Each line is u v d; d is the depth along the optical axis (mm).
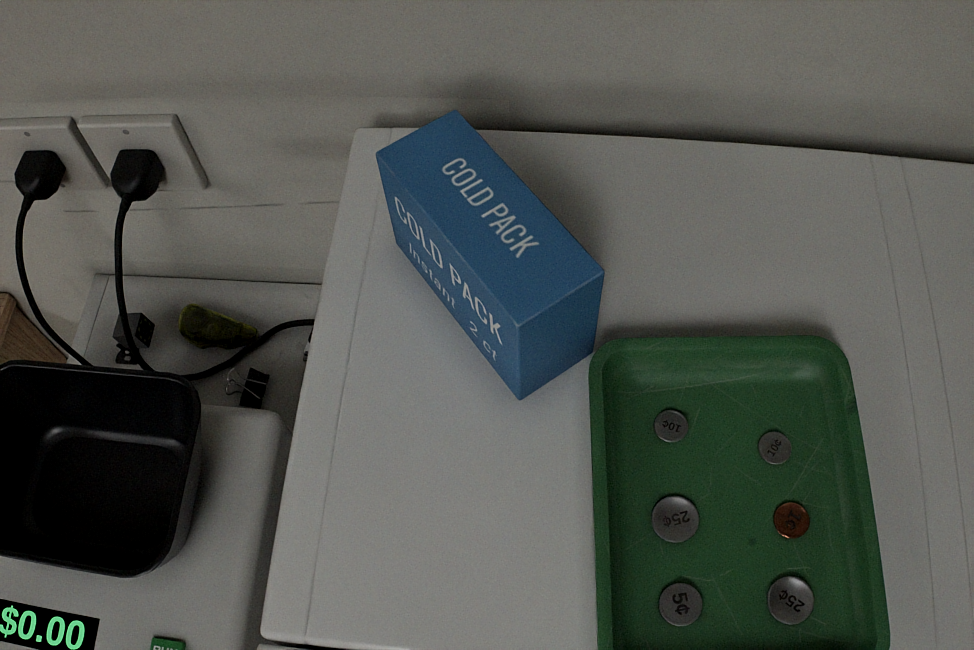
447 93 575
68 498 574
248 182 681
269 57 554
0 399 562
